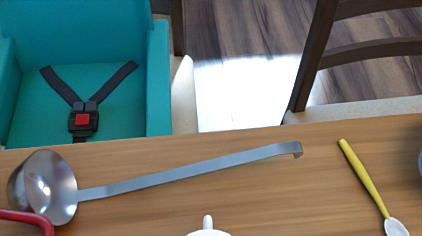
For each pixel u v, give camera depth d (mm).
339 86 1455
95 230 404
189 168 420
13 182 361
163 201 422
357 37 1597
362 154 459
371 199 428
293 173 444
